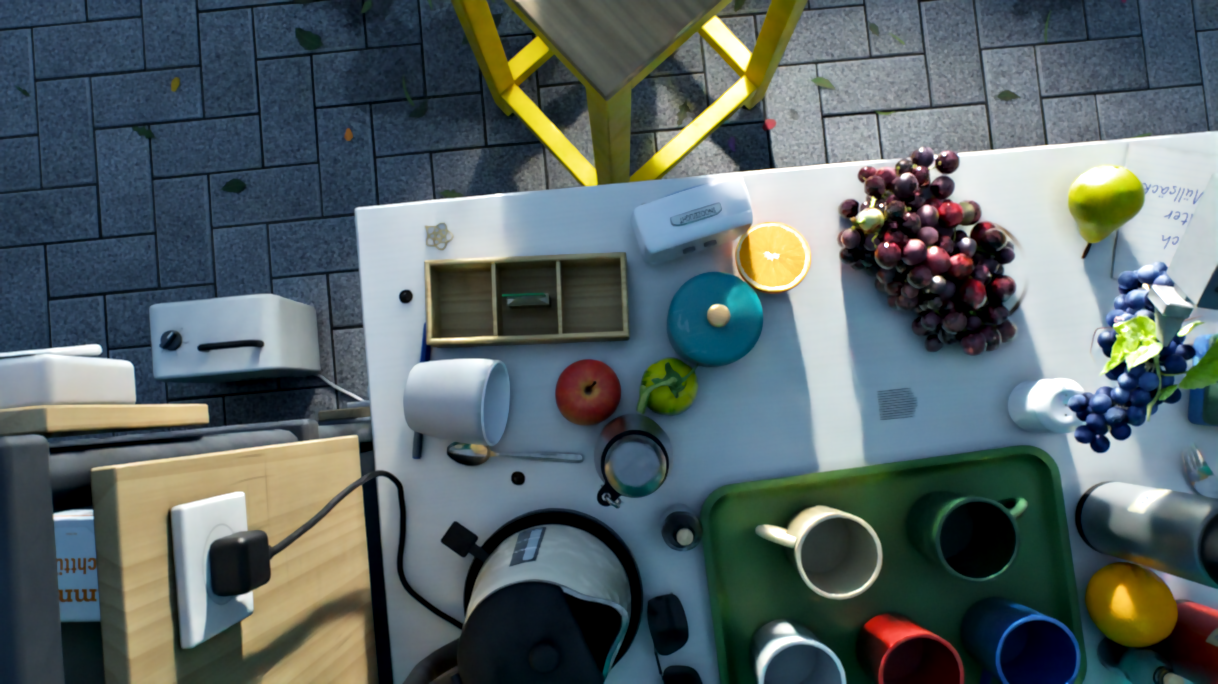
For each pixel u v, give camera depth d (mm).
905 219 825
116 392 553
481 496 889
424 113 1677
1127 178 838
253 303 1425
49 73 1683
